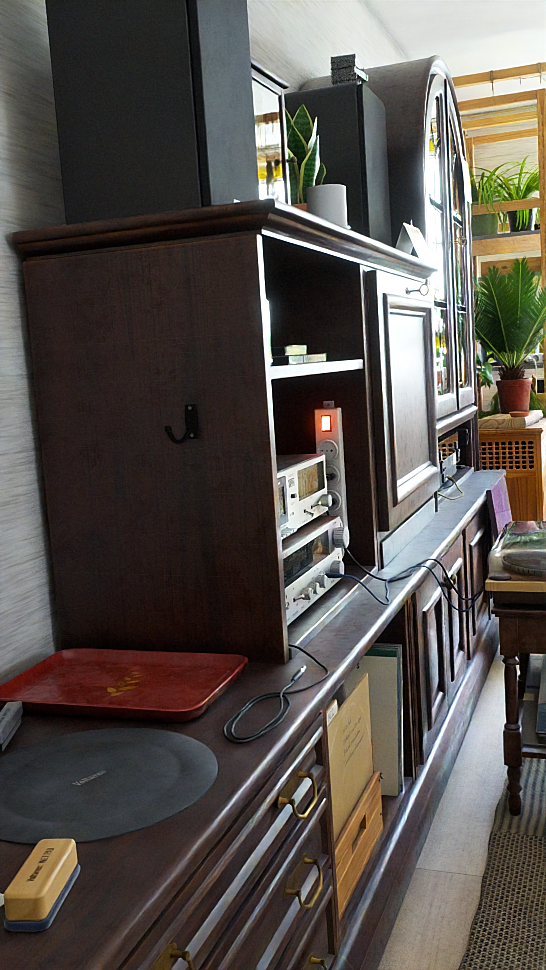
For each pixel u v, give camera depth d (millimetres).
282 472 1656
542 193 4497
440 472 3053
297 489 1733
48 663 1517
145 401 1499
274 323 2046
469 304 3499
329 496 1859
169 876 894
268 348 1434
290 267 1925
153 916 854
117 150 1460
